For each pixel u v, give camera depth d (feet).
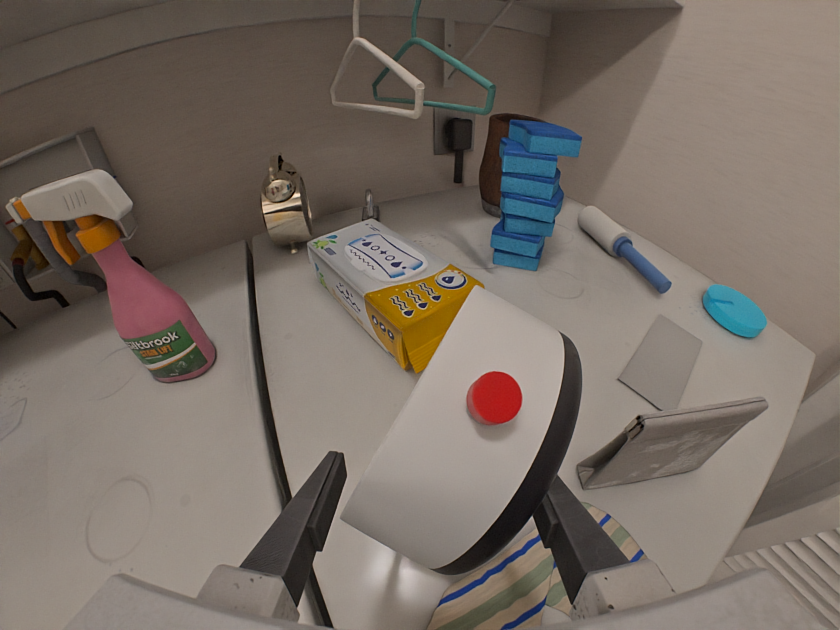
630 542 0.538
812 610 0.744
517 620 0.454
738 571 1.118
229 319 1.173
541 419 0.220
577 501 0.214
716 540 0.497
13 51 0.666
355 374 0.962
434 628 0.455
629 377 0.889
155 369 0.863
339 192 2.092
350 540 0.602
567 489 0.230
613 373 0.917
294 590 0.168
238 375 0.959
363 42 0.794
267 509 0.646
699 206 1.454
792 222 0.997
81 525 0.537
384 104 1.813
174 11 0.941
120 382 0.920
